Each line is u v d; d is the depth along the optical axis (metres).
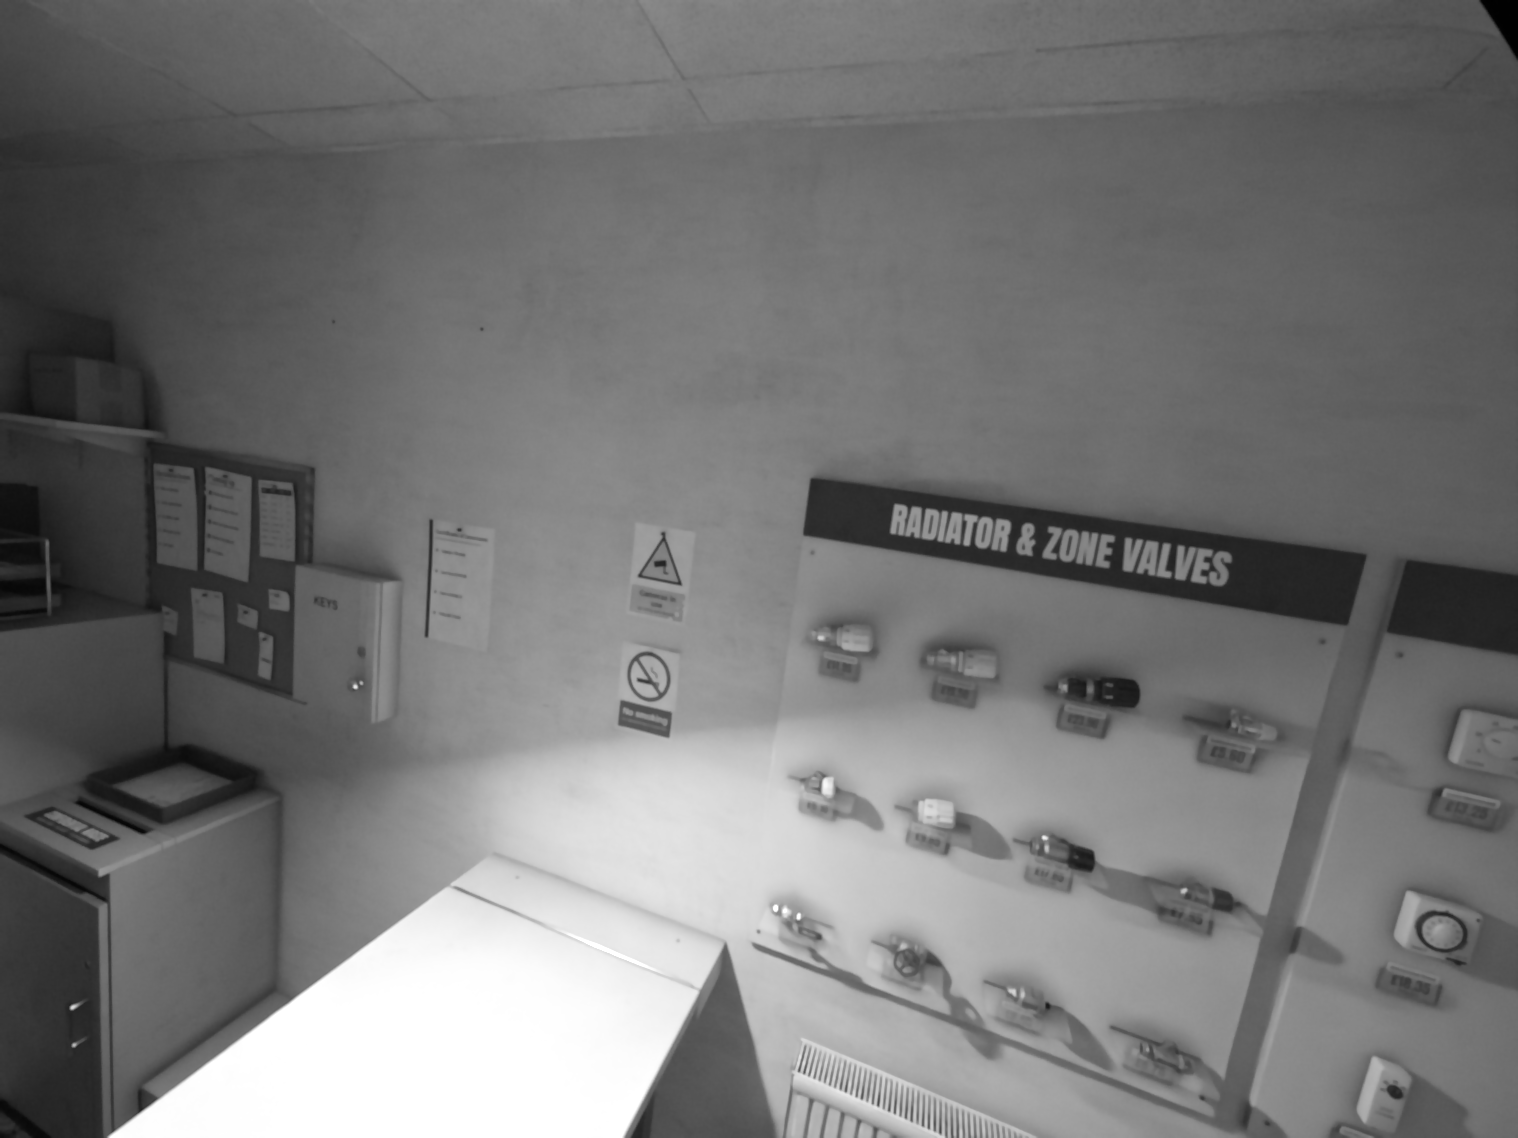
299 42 1.199
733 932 1.467
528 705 1.599
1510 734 0.927
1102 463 1.118
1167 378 1.072
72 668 1.846
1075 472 1.134
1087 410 1.118
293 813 1.943
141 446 1.966
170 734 2.111
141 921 1.632
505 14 1.043
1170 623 1.093
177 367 1.917
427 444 1.624
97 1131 1.645
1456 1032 1.015
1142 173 1.054
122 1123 1.673
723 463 1.360
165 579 2.021
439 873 1.762
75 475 2.142
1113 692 1.065
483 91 1.272
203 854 1.748
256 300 1.778
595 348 1.435
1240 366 1.036
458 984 1.246
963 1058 1.313
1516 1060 0.989
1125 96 1.024
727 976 1.484
